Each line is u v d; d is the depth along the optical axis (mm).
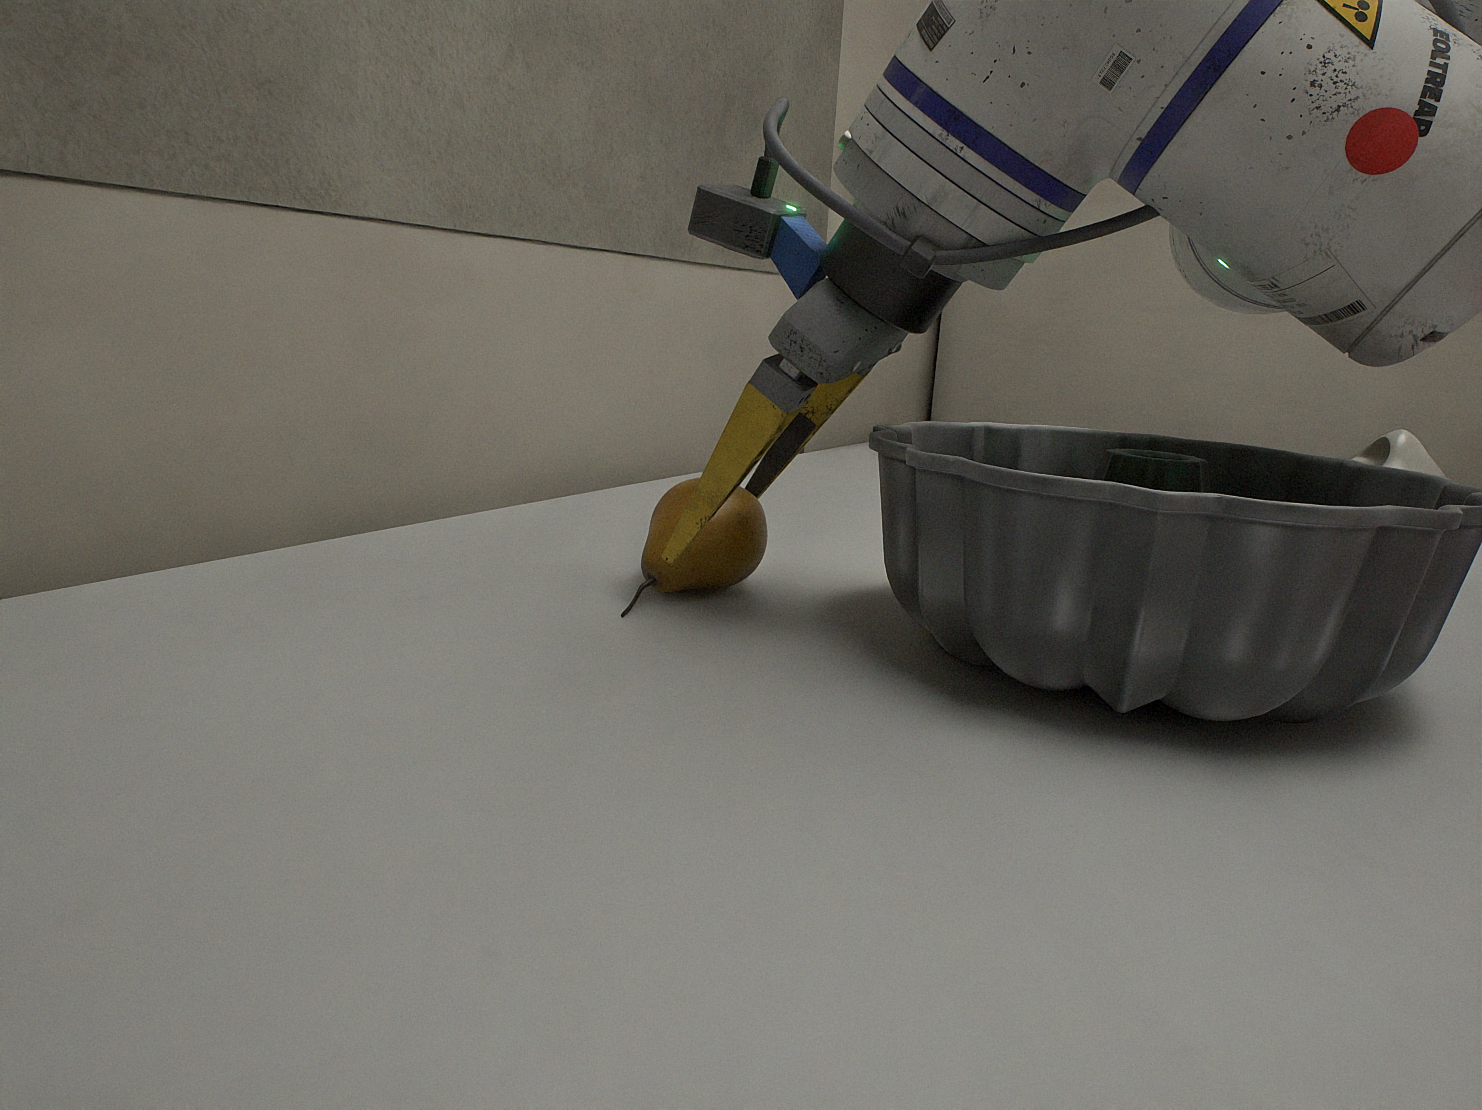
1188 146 339
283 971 215
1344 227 324
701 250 946
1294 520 313
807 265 444
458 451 731
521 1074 190
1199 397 1317
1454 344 1157
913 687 407
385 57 617
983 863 275
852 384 508
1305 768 350
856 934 240
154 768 301
